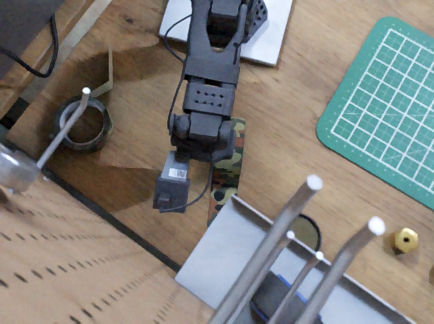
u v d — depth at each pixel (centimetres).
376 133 98.2
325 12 103.6
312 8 103.8
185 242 94.6
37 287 26.0
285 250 67.7
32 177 39.1
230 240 68.0
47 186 69.0
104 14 103.8
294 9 103.8
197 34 75.7
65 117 98.0
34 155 98.1
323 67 101.2
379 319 65.8
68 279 31.6
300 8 103.8
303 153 97.8
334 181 96.7
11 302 21.8
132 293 40.8
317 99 99.9
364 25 103.0
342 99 99.6
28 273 27.2
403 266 93.5
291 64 101.4
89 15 176.4
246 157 97.7
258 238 68.0
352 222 95.1
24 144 98.5
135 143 98.4
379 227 20.9
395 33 102.3
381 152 97.5
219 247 67.8
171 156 78.2
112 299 34.4
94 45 102.5
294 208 22.5
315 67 101.2
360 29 102.8
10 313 20.6
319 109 99.5
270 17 101.7
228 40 91.6
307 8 103.8
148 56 102.0
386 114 99.0
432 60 101.1
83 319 26.2
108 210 95.9
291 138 98.4
